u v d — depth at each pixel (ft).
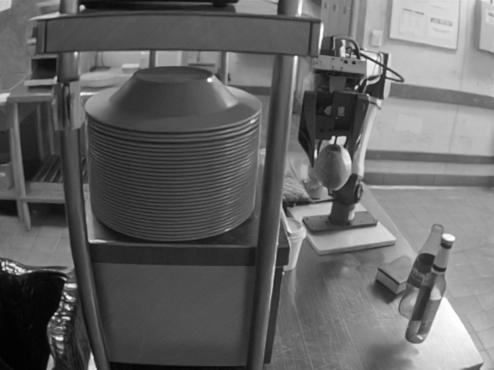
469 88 11.386
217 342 2.309
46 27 1.375
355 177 3.633
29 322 3.379
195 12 1.427
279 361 2.505
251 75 20.177
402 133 11.716
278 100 1.653
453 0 10.285
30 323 3.385
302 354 2.567
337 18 12.236
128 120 1.877
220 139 1.945
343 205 3.798
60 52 1.420
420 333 2.590
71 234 1.781
